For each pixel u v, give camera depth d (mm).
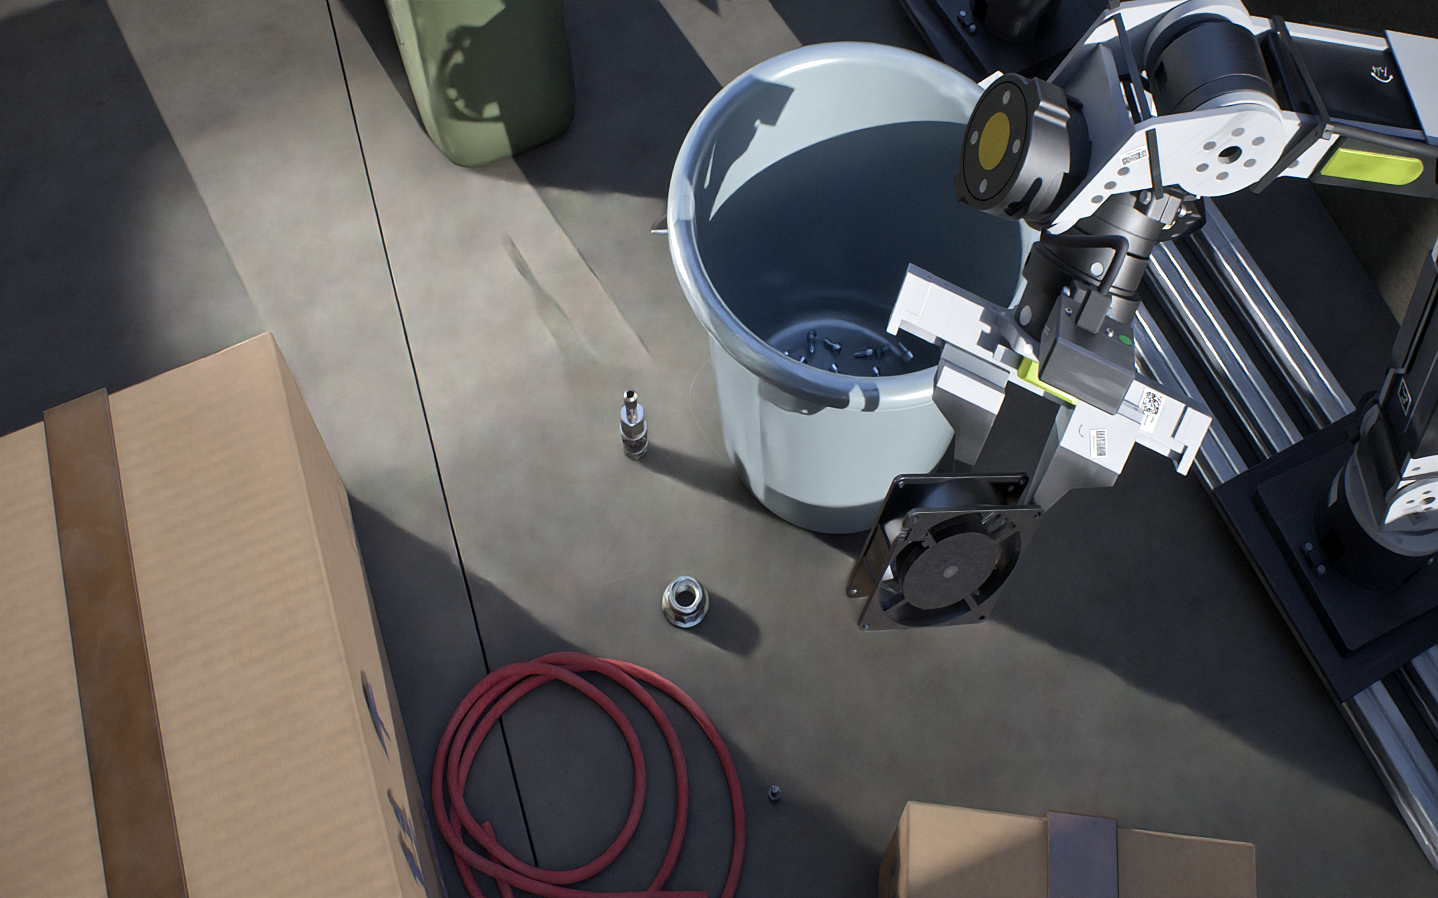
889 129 1013
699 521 1097
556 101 1232
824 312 1182
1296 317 1194
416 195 1248
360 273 1207
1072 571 1079
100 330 1177
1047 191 627
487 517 1097
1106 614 1062
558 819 985
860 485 995
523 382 1156
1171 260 1187
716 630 1054
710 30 1347
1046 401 1152
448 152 1241
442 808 976
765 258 1102
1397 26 1095
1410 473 892
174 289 1198
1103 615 1062
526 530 1092
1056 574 1078
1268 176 618
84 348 1169
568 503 1103
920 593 735
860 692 1031
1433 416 821
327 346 1171
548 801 991
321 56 1328
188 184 1253
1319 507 1038
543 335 1178
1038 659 1044
